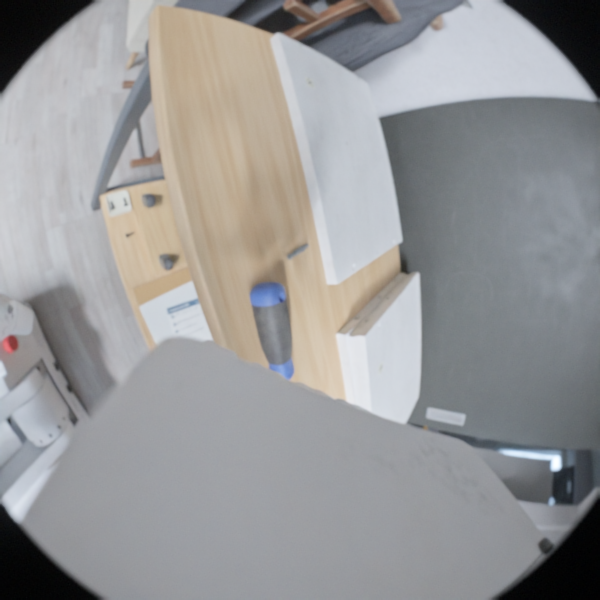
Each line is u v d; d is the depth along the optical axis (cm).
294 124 26.4
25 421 27.9
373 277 44.4
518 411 49.6
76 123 52.4
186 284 79.5
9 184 38.5
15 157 37.4
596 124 15.4
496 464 116.0
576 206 27.2
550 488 73.6
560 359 38.4
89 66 46.3
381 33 26.8
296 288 29.0
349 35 29.5
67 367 61.3
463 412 62.7
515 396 49.6
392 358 41.7
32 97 33.4
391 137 49.0
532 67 21.8
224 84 18.9
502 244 42.6
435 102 43.0
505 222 40.4
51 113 42.9
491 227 43.0
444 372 63.3
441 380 64.8
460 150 40.6
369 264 42.9
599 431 28.8
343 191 32.7
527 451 170.8
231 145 20.8
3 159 33.5
